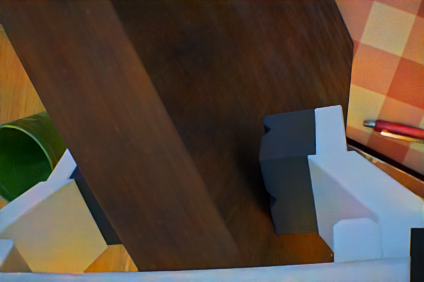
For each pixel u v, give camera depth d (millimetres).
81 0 68
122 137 75
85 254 96
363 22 375
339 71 246
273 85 125
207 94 86
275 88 126
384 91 392
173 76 76
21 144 443
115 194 79
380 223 62
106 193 80
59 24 70
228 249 77
